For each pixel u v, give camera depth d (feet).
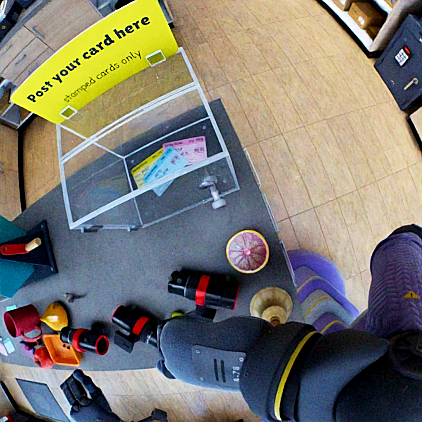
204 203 1.325
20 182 5.136
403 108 3.663
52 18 2.639
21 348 1.567
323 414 0.237
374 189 3.859
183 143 1.346
